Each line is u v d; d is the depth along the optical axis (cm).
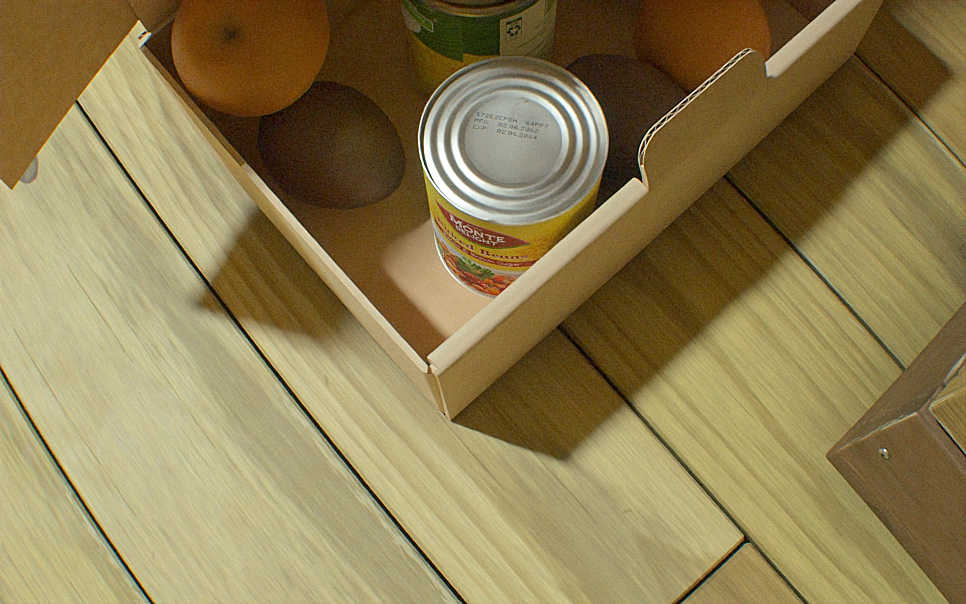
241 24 36.7
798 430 43.7
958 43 50.2
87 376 45.5
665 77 43.3
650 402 44.4
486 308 36.0
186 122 49.6
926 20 50.7
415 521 43.0
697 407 44.3
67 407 45.1
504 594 41.9
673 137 36.4
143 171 48.8
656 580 41.8
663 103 42.3
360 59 50.1
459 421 44.4
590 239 36.7
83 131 49.8
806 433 43.7
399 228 47.0
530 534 42.7
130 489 43.7
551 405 44.5
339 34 50.6
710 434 43.8
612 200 37.1
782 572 41.9
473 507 43.1
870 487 38.9
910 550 39.0
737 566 41.9
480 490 43.4
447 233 40.7
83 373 45.6
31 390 45.4
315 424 46.2
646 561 42.1
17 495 43.7
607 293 46.1
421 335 45.4
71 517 43.4
